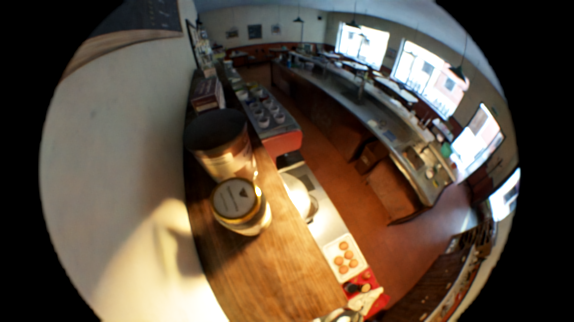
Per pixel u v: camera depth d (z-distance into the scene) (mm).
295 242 241
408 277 1151
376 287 626
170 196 230
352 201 1929
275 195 293
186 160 346
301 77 2324
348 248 826
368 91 1711
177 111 394
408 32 1542
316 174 2186
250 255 228
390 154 1393
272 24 3782
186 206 281
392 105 1505
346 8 2168
